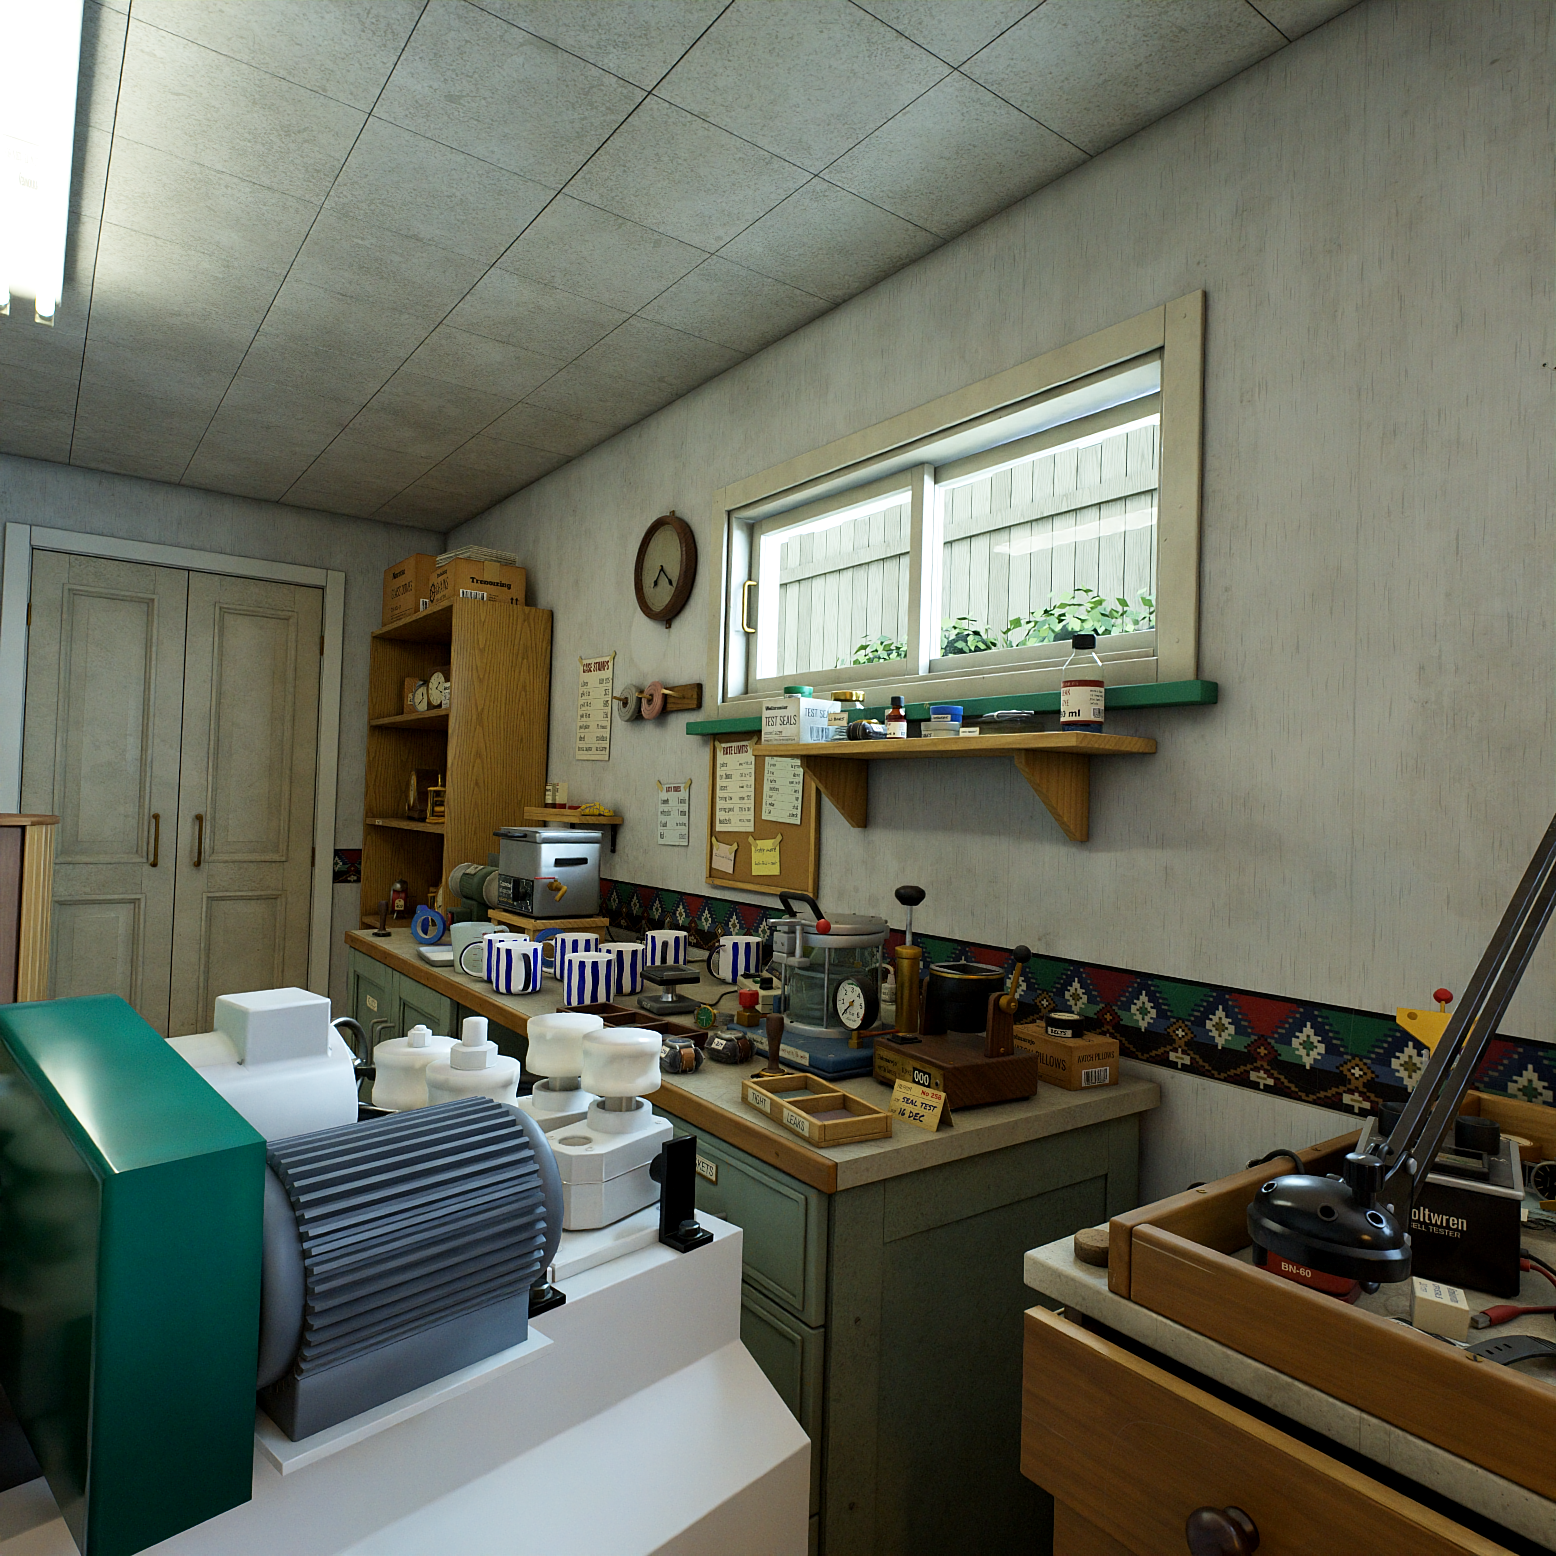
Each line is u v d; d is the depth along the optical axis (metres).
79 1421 0.525
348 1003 2.632
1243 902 1.330
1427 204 1.184
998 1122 1.216
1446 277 1.165
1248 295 1.356
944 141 1.538
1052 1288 0.761
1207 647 1.384
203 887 3.488
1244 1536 0.582
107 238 1.886
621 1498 0.833
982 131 1.512
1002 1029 1.295
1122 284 1.516
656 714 2.519
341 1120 0.822
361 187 1.701
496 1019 1.803
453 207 1.752
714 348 2.268
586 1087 1.034
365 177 1.673
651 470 2.664
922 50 1.353
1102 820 1.508
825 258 1.879
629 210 1.744
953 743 1.509
